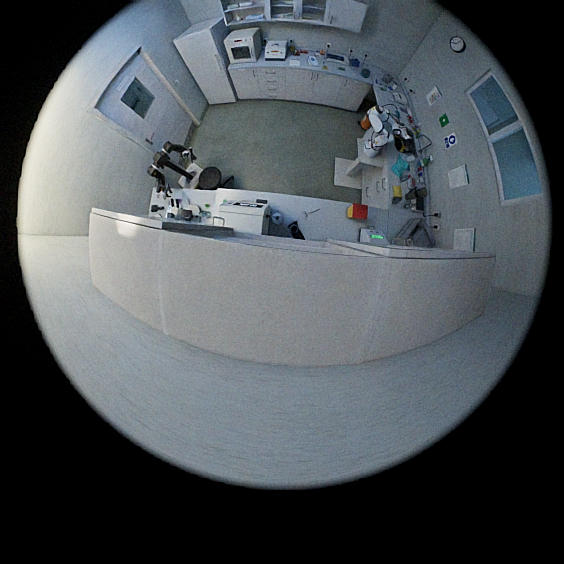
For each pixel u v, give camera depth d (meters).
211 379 0.200
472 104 0.532
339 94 2.124
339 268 0.295
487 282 0.281
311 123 2.540
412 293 0.289
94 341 0.108
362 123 2.446
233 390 0.186
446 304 0.284
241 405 0.152
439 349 0.229
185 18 0.694
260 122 2.545
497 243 0.498
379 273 0.293
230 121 2.553
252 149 2.514
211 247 0.298
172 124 1.869
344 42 1.381
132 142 1.183
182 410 0.097
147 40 0.520
